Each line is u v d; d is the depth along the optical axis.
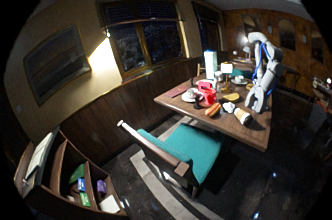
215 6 1.569
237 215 0.434
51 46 0.354
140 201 0.759
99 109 0.999
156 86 1.433
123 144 1.366
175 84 1.663
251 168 0.755
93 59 0.777
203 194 0.725
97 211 0.337
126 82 1.121
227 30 2.205
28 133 0.319
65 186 0.454
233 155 0.967
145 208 0.690
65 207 0.168
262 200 0.426
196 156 0.634
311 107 0.749
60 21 0.281
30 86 0.287
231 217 0.442
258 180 0.614
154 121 1.630
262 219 0.262
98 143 1.091
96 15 0.547
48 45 0.318
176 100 0.783
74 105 0.784
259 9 0.952
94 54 0.761
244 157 0.893
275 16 0.719
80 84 0.772
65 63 0.564
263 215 0.291
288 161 0.543
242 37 2.000
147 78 1.294
